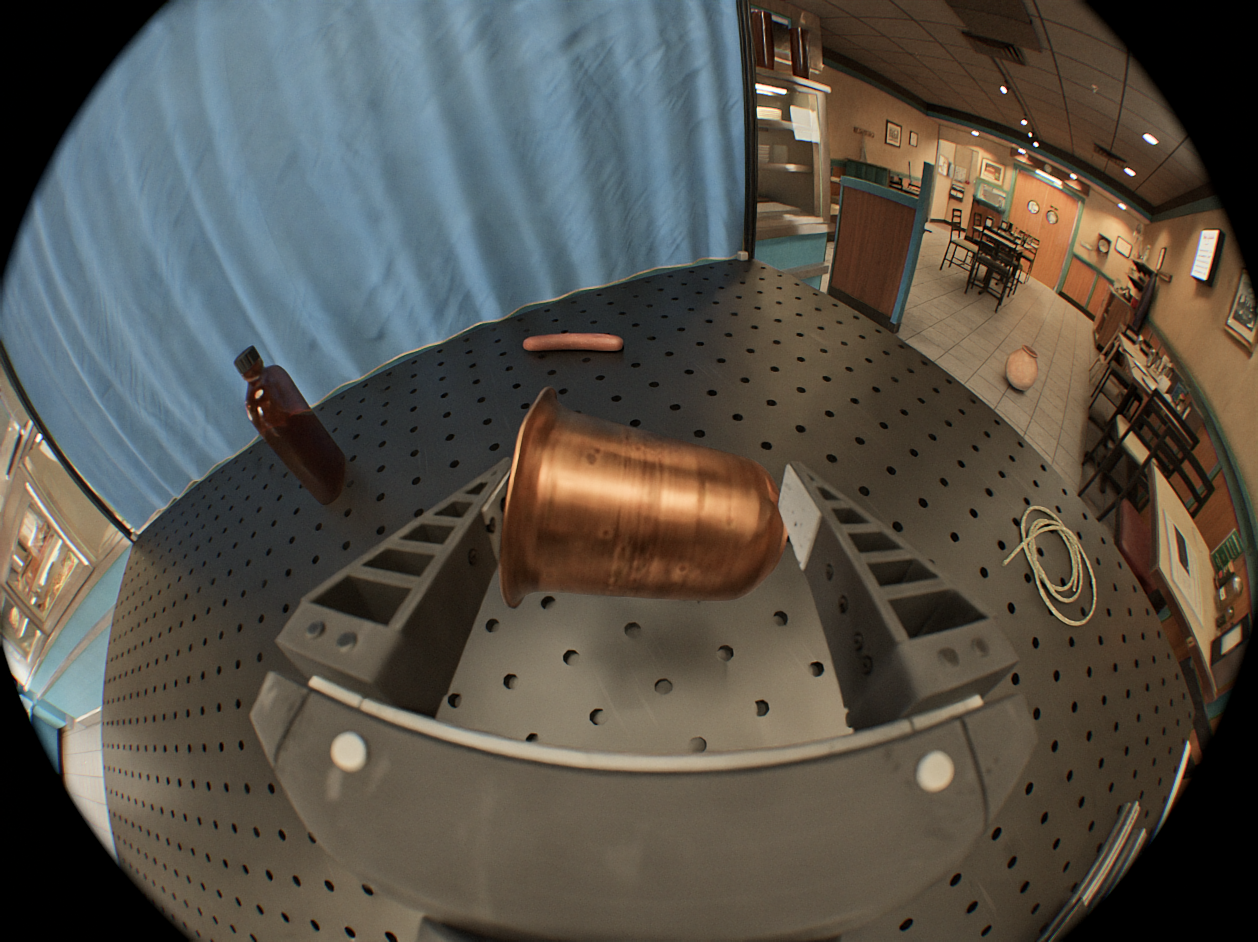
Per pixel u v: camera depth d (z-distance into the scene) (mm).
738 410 416
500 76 349
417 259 500
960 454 336
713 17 349
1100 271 2145
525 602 289
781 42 1652
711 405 425
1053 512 254
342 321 501
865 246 1991
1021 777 103
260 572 315
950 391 409
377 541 340
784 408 411
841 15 1262
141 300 211
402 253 480
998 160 3004
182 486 442
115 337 196
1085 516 234
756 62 786
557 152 479
